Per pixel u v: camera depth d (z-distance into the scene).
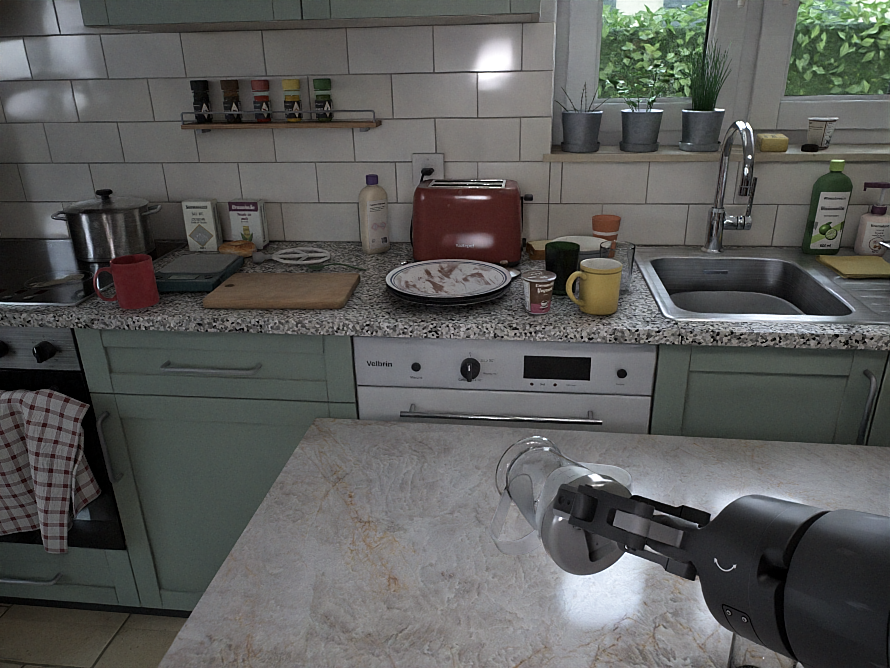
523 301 1.407
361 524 1.016
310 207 1.873
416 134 1.765
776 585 0.315
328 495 1.085
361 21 1.446
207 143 1.839
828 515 0.318
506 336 1.290
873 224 1.620
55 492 1.469
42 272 1.658
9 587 1.736
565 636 0.812
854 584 0.281
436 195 1.577
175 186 1.896
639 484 1.096
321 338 1.360
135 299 1.403
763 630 0.323
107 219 1.697
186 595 1.673
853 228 1.725
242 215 1.811
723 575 0.339
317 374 1.400
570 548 0.464
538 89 1.688
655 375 1.318
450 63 1.690
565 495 0.441
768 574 0.325
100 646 1.722
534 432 1.254
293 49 1.721
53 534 1.503
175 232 1.950
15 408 1.435
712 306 1.641
